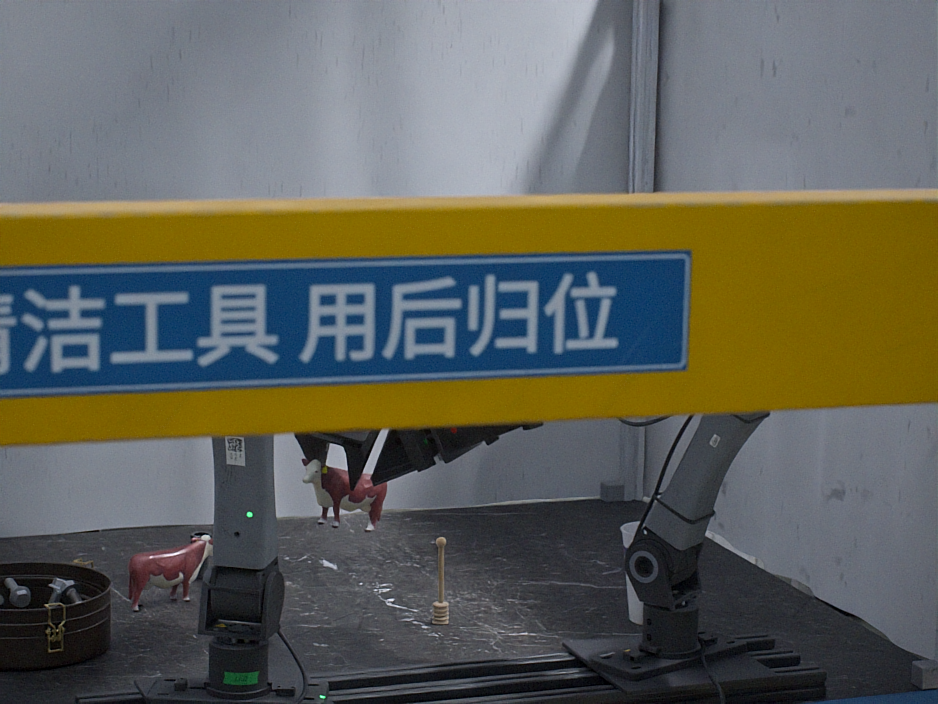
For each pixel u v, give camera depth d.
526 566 3.209
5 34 3.187
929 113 2.777
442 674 2.657
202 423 0.813
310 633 2.885
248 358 0.813
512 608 3.009
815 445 3.103
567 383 0.851
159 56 3.262
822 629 2.944
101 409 0.801
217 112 3.307
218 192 3.326
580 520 3.465
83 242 0.789
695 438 2.605
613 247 0.847
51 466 3.309
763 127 3.180
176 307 0.802
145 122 3.272
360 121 3.388
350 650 2.820
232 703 2.487
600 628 2.930
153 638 2.851
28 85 3.211
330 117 3.364
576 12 3.460
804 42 3.060
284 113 3.340
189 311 0.804
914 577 2.842
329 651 2.815
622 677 2.619
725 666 2.669
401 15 3.369
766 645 2.794
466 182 3.450
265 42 3.314
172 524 3.391
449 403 0.839
